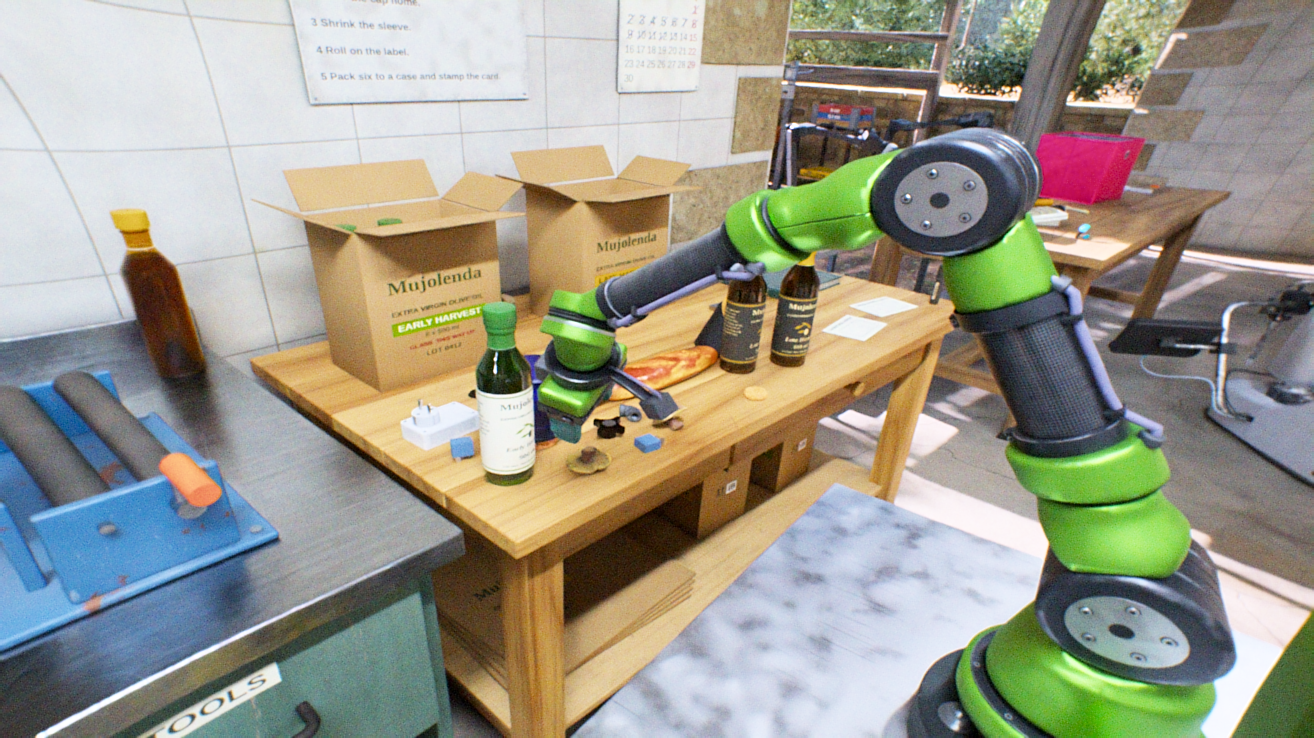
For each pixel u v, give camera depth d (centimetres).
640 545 155.7
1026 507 213.4
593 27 149.0
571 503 87.9
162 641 60.0
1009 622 52.6
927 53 1907.6
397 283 107.4
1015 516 209.0
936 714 54.2
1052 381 40.2
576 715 119.9
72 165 100.0
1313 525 213.5
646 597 141.3
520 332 138.8
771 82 195.3
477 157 142.2
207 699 63.0
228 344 123.3
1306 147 483.8
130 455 68.5
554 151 140.7
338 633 70.3
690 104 177.8
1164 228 252.4
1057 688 45.4
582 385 65.8
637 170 148.4
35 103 96.0
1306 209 491.9
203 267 115.7
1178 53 503.1
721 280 51.0
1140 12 1054.4
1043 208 247.5
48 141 97.8
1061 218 242.8
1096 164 278.8
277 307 126.6
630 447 100.5
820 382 122.7
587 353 61.9
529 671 101.3
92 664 58.3
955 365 260.4
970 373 255.1
